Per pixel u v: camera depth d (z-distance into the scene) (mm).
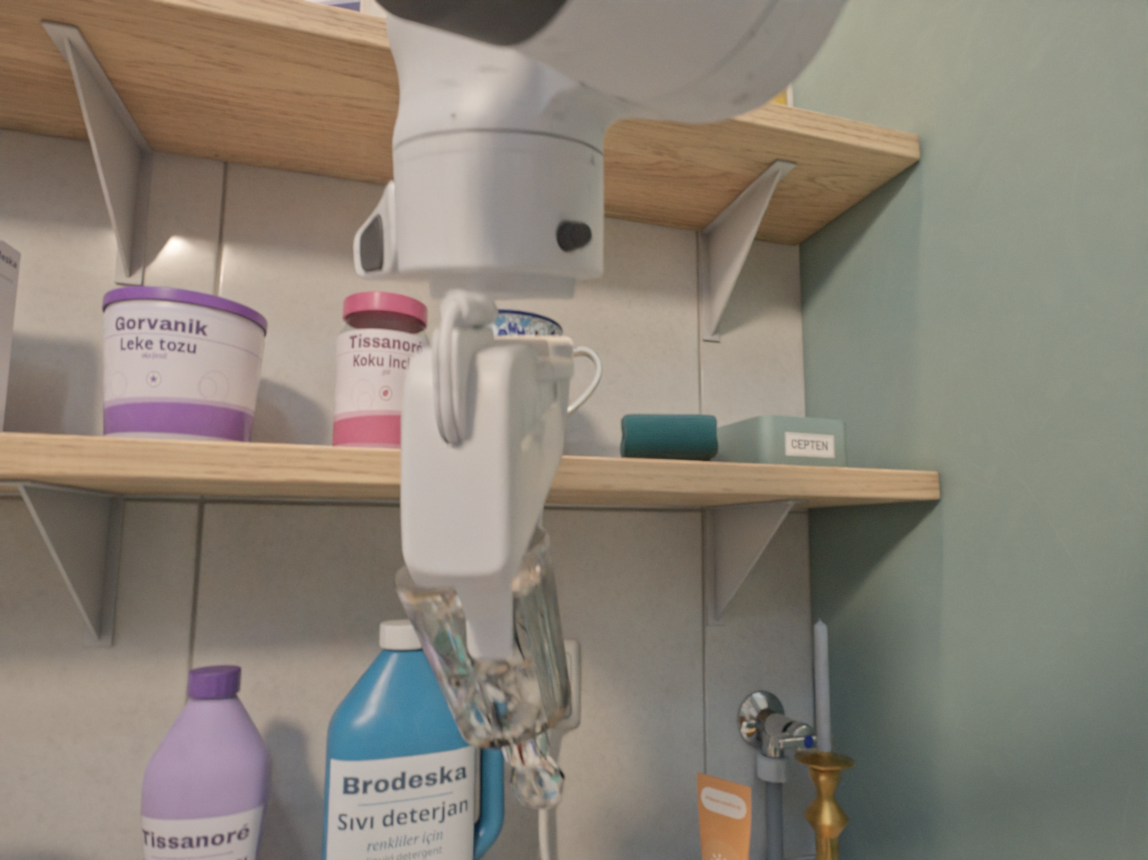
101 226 591
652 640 698
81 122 565
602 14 157
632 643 691
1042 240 497
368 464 443
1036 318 500
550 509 682
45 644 547
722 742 708
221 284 614
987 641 531
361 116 556
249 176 631
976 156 557
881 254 663
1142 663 422
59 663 548
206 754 463
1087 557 457
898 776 616
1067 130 481
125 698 559
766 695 722
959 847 549
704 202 696
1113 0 452
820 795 560
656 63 185
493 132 232
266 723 587
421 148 240
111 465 400
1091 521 455
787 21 193
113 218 552
